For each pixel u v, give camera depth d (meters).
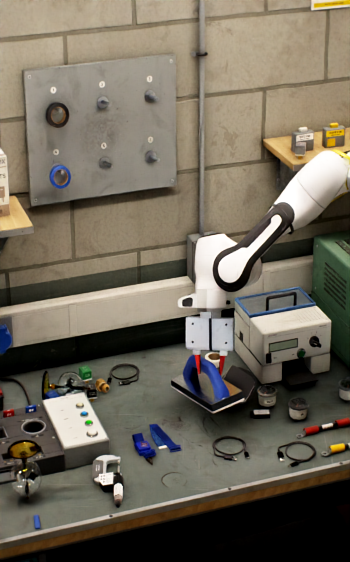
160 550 4.036
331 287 3.655
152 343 3.753
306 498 4.174
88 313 3.584
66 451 3.163
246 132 3.615
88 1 3.314
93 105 3.402
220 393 3.252
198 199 3.637
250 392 3.454
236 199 3.681
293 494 4.148
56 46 3.326
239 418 3.397
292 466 3.183
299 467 3.184
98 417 3.407
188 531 4.049
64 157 3.426
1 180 3.259
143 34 3.400
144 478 3.146
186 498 3.067
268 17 3.512
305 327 3.526
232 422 3.379
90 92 3.386
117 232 3.582
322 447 3.266
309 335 3.540
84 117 3.405
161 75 3.441
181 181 3.597
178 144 3.552
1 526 2.972
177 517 3.119
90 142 3.437
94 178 3.479
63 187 3.401
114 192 3.515
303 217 3.142
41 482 3.134
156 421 3.386
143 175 3.528
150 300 3.641
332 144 3.562
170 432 3.336
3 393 3.524
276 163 3.686
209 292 3.244
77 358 3.681
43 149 3.396
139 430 3.346
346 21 3.602
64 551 3.906
